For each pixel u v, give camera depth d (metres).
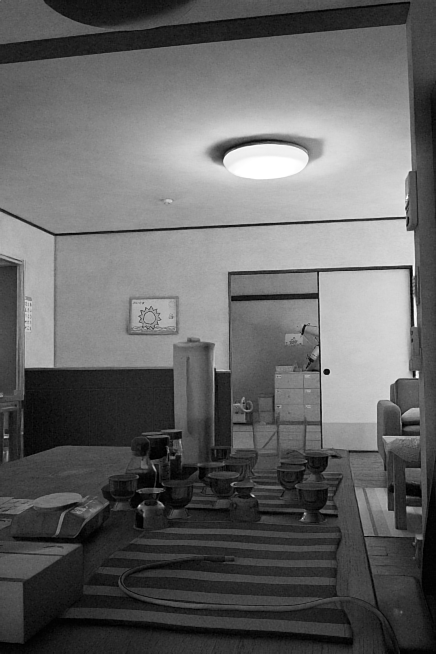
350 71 3.241
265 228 6.793
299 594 0.623
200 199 5.768
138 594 0.616
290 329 9.943
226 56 3.069
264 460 1.502
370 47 2.991
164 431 1.254
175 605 0.594
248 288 10.094
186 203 5.907
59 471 1.379
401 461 3.509
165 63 3.133
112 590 0.641
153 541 0.815
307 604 0.579
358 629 0.544
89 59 3.078
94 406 3.689
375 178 5.162
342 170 4.937
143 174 4.981
